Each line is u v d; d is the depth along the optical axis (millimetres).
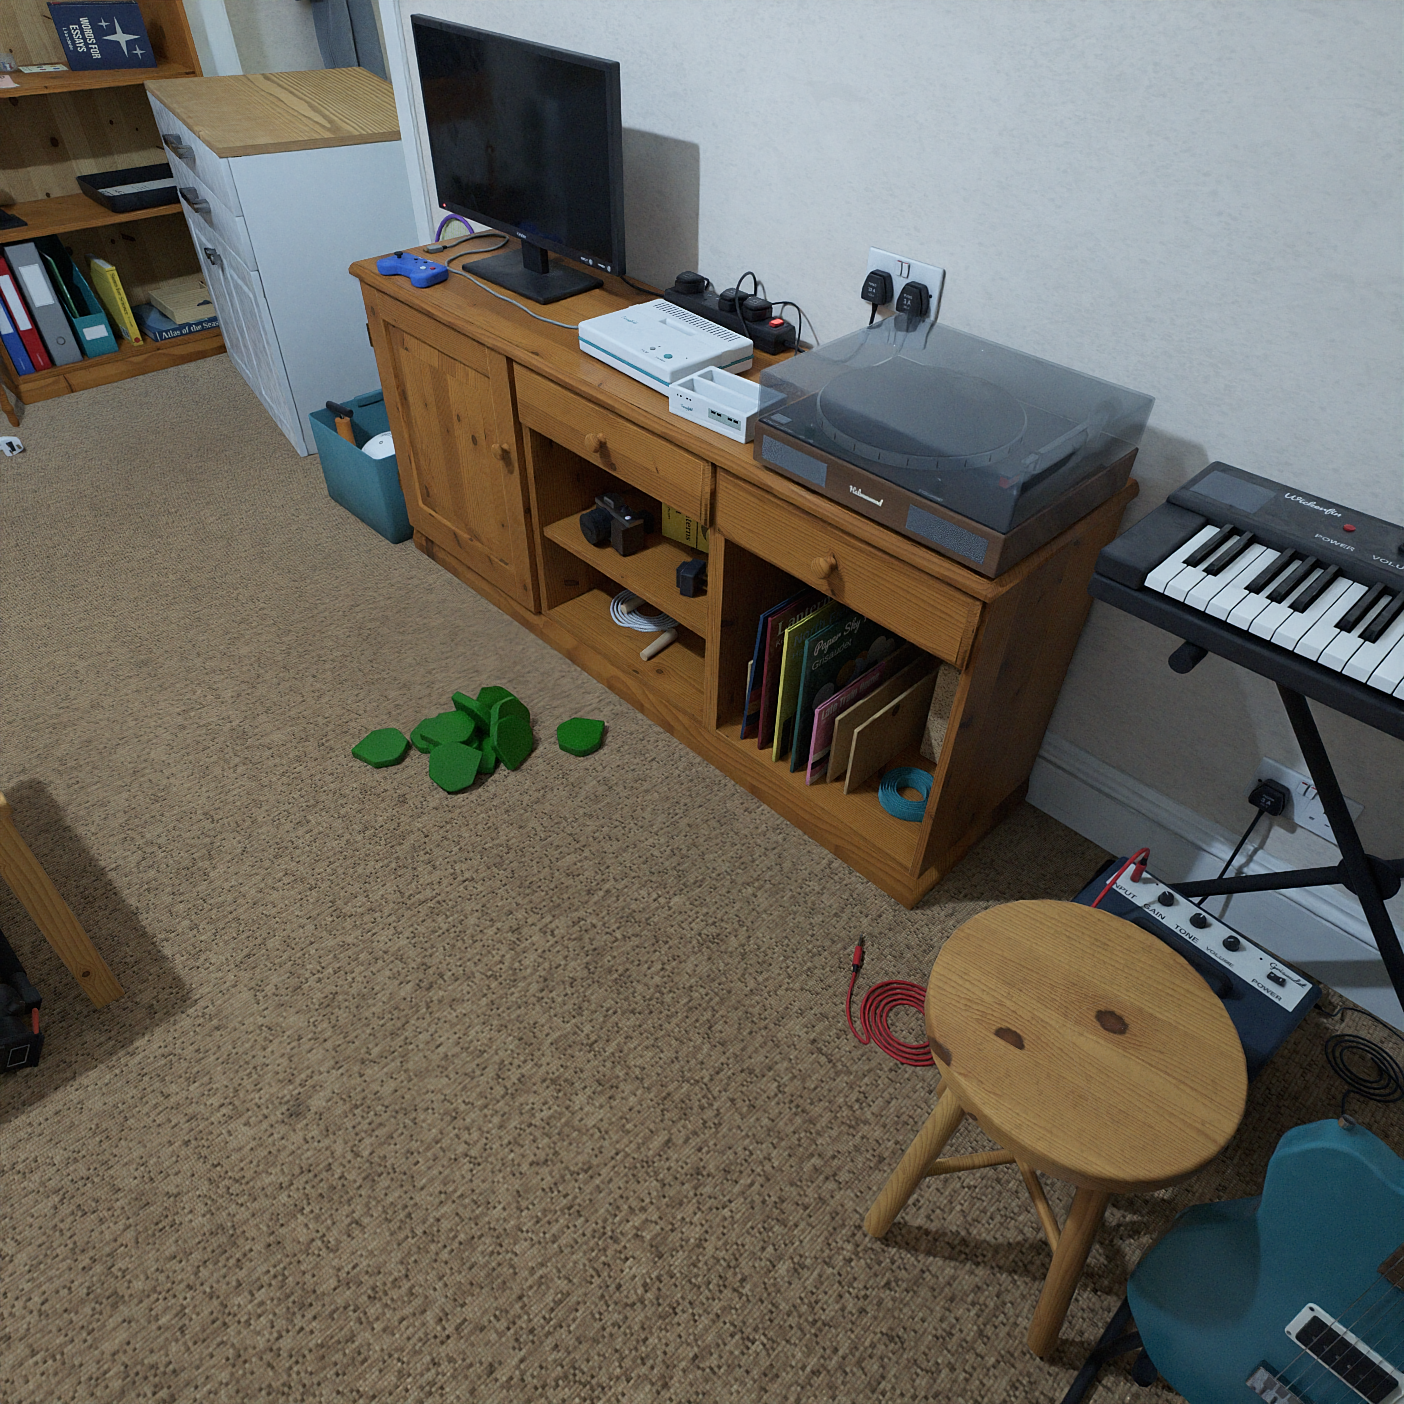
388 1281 1291
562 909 1723
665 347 1660
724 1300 1283
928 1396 1215
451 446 2142
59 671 2155
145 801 1886
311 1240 1326
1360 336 1224
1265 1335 1008
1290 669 1053
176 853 1796
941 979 1082
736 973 1637
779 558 1542
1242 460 1384
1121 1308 1279
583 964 1643
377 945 1661
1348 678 1032
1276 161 1204
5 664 2167
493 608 2363
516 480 2008
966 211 1503
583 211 1817
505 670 2195
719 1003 1596
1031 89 1361
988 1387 1224
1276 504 1207
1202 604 1091
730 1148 1425
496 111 1850
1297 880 1402
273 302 2599
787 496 1451
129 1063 1502
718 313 1828
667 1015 1578
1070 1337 1266
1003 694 1536
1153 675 1638
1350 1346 944
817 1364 1235
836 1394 1213
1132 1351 1257
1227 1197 1398
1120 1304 1287
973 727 1512
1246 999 1327
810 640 1653
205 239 2929
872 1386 1220
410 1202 1362
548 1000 1592
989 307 1546
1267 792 1551
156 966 1624
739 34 1645
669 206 1926
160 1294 1278
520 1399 1202
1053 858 1837
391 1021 1559
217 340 3348
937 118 1471
